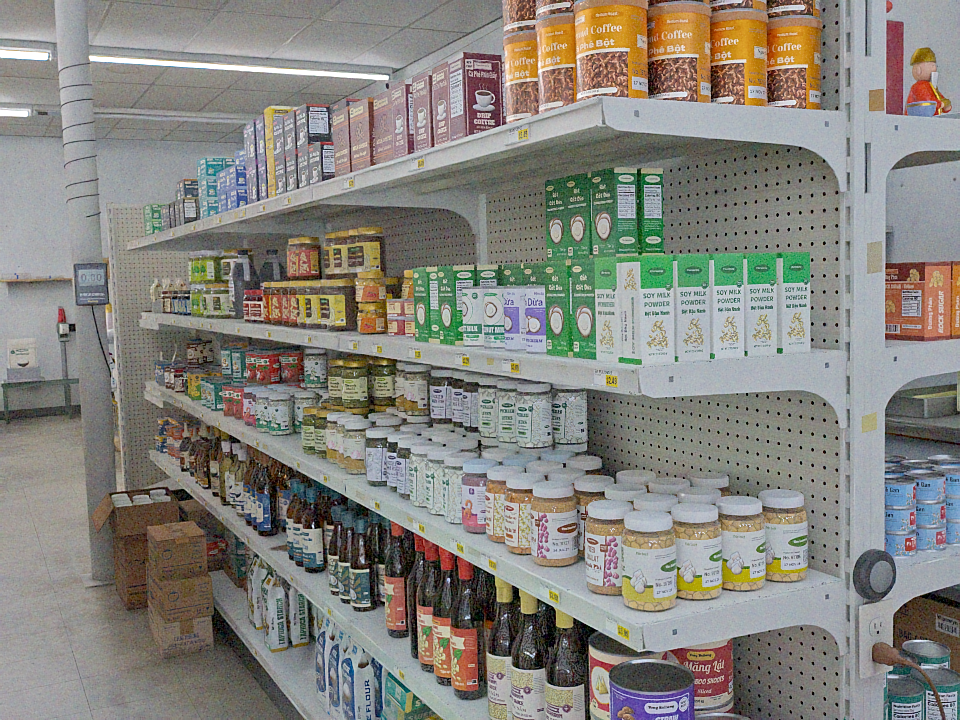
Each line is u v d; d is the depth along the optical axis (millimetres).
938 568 1653
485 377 2205
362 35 6819
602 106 1304
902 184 3813
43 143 10873
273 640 3263
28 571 4961
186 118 9530
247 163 3025
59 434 9634
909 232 3799
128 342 5746
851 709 1566
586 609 1513
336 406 2857
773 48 1497
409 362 2665
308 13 6225
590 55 1355
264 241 4477
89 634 4029
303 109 2500
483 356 1761
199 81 8194
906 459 1851
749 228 1724
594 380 1446
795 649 1693
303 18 6329
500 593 1852
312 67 7564
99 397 4660
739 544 1503
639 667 1554
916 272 1652
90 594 4556
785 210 1646
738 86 1443
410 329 2185
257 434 3250
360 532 2550
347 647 2684
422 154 1797
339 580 2627
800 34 1485
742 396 1768
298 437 3160
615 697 1491
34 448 8825
